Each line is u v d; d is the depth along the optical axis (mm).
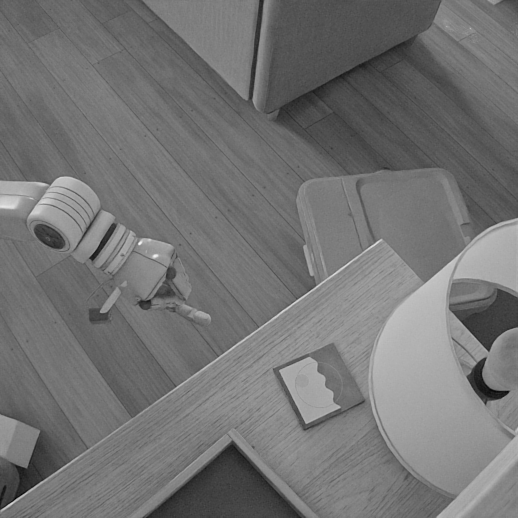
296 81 1924
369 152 2062
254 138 2042
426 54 2331
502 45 2420
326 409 804
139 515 690
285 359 836
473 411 449
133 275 696
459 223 1417
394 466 780
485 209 2002
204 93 2116
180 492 731
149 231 1839
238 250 1838
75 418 1557
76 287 1731
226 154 2000
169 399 795
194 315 782
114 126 2013
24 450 1403
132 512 722
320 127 2092
